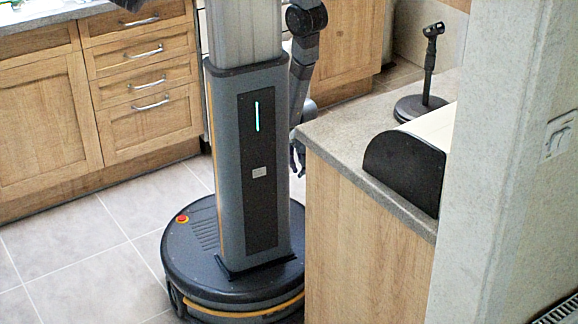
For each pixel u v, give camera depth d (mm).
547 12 999
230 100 1936
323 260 2009
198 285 2271
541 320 1510
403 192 1601
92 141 2928
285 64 1964
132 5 2095
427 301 1625
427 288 1608
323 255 1999
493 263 1274
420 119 1604
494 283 1303
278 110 2031
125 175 3189
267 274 2312
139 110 2948
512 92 1090
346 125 1880
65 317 2501
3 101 2630
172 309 2532
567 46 1093
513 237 1260
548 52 1042
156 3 2803
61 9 2575
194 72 3067
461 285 1360
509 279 1334
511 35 1055
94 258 2762
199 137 3373
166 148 3254
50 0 2644
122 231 2899
